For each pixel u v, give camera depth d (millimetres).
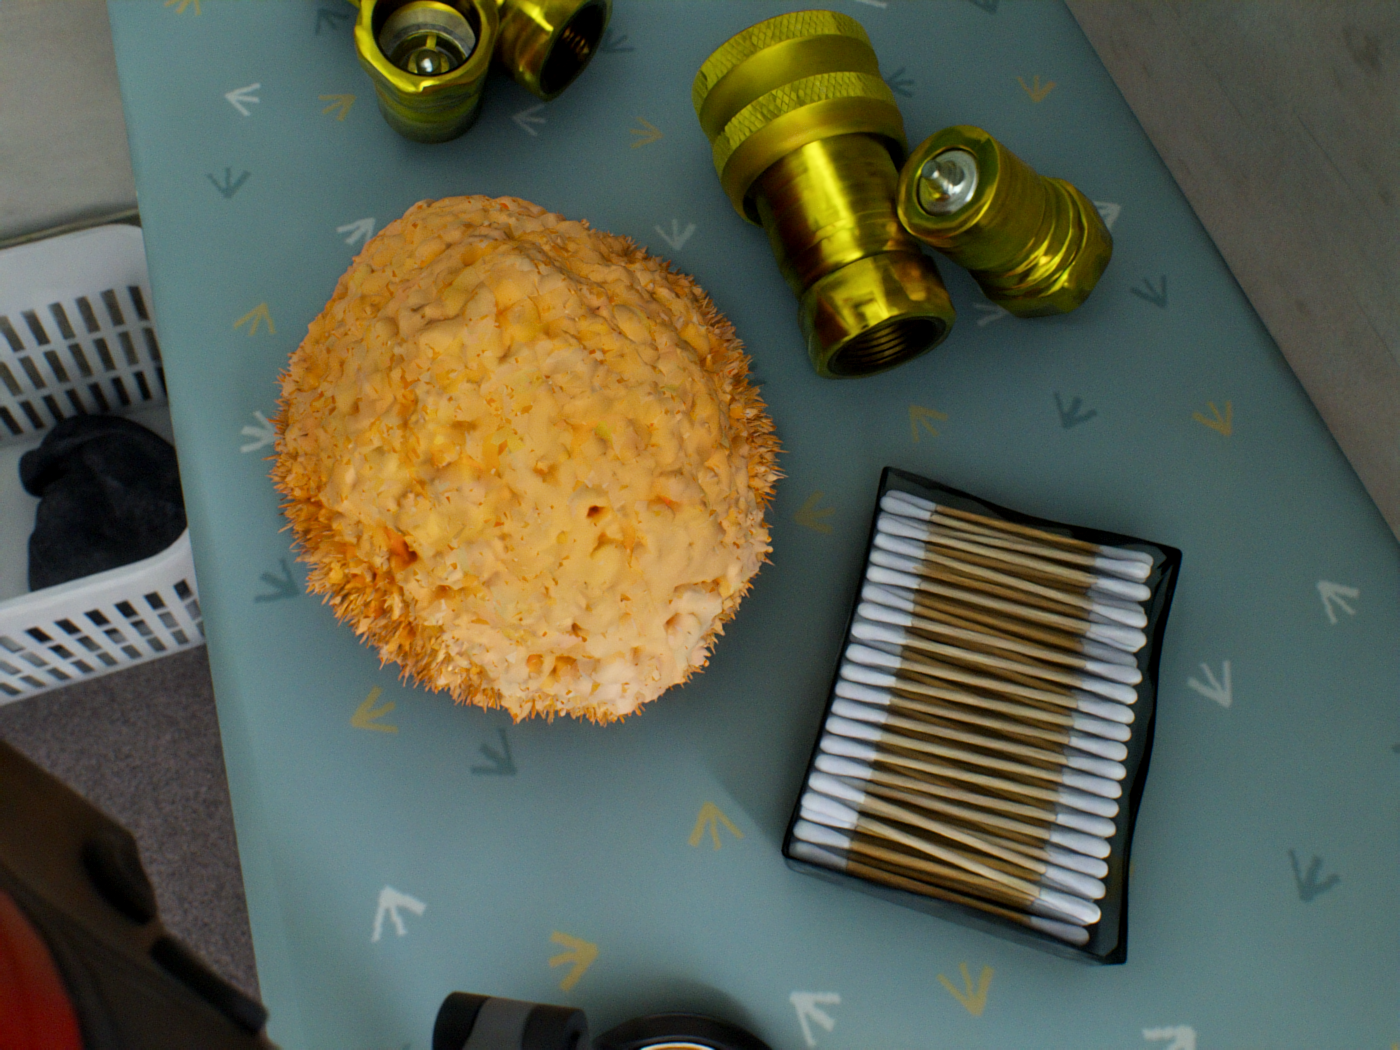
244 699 387
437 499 324
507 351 326
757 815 375
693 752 383
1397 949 363
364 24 424
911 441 435
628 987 353
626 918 361
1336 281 469
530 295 329
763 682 394
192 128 490
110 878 161
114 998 120
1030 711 369
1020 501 425
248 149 486
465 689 368
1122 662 380
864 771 360
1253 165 497
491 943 357
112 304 1311
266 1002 353
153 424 1377
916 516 403
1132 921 364
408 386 328
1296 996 356
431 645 344
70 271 1218
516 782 378
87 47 1081
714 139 449
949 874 352
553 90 494
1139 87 557
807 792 357
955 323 458
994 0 533
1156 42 537
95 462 1254
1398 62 413
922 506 407
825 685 394
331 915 359
